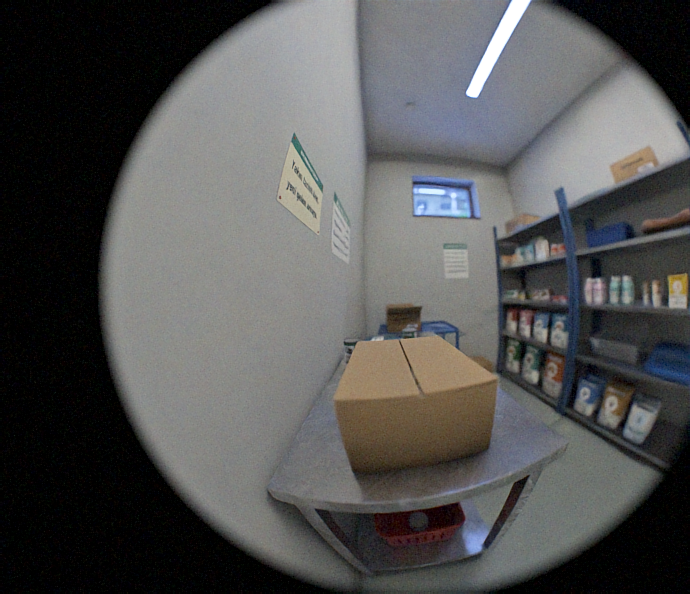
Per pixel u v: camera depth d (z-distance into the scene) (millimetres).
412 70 946
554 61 560
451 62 846
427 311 2158
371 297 2073
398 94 1220
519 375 1853
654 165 354
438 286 2186
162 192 64
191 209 113
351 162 1121
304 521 161
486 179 2345
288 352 367
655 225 459
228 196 177
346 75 599
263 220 283
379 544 261
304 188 456
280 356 329
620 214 885
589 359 935
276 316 335
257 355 251
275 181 303
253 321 254
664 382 334
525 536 252
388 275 2108
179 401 74
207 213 142
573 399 1154
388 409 233
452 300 2205
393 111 1443
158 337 70
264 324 288
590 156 1009
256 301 268
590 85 607
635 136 494
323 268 675
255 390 222
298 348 422
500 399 432
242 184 203
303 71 248
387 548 245
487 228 2308
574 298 1123
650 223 492
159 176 54
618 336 906
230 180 173
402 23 483
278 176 310
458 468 226
